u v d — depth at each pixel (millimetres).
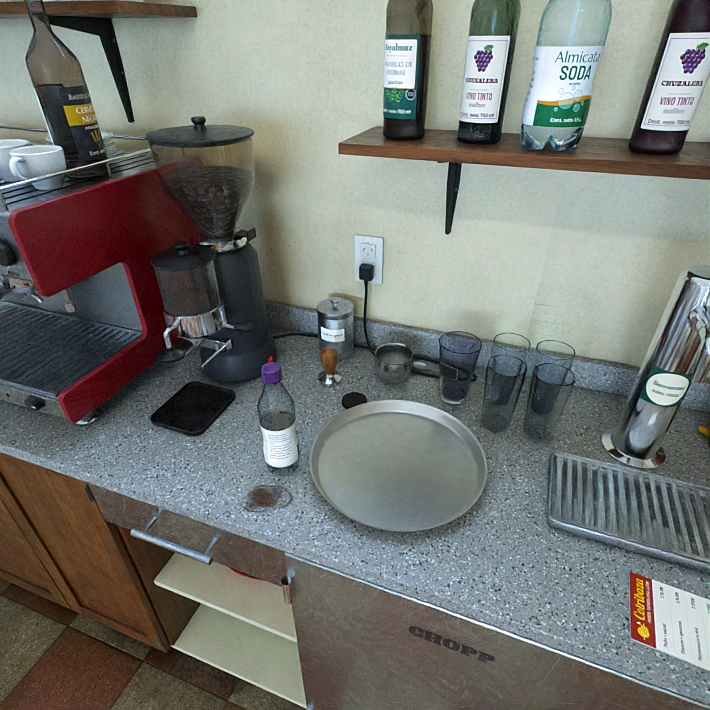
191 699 1364
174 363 1180
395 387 1096
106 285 1041
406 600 725
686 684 597
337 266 1179
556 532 774
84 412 923
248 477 873
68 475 914
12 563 1454
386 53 781
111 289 1042
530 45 814
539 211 947
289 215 1151
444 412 989
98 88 1154
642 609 668
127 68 1099
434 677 822
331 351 1065
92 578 1273
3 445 948
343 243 1140
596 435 962
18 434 971
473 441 925
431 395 1071
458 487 850
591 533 752
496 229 995
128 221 932
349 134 999
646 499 804
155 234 1005
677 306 742
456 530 778
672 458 909
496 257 1026
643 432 860
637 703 653
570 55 671
